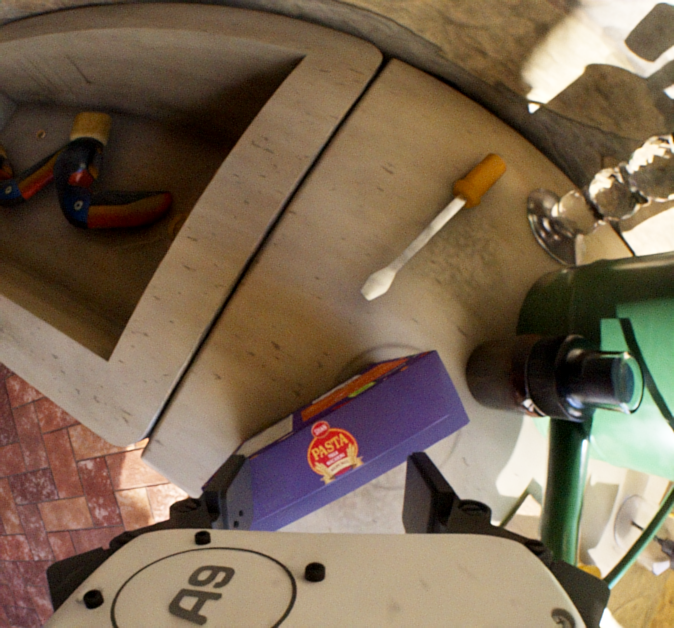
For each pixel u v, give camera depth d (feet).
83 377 1.044
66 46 0.861
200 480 1.024
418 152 0.624
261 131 0.725
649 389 0.242
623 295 0.266
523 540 0.223
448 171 0.612
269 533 0.251
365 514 0.906
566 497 0.436
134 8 0.636
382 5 0.317
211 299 0.885
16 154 1.824
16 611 5.565
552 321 0.513
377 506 0.891
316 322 0.838
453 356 0.747
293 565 0.198
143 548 0.252
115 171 1.687
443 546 0.190
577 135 0.273
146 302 0.937
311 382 0.876
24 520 4.947
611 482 0.614
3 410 4.625
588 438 0.480
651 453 0.275
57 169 1.526
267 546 0.228
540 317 0.560
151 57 0.887
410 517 0.380
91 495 4.463
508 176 0.540
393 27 0.398
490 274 0.657
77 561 0.333
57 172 1.535
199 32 0.647
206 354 0.939
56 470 4.547
